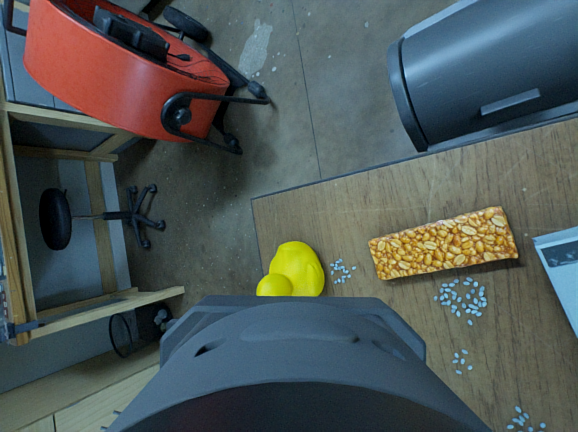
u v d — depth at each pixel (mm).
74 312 1942
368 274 334
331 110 1151
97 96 907
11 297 1196
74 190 2038
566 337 239
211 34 1508
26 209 1825
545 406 250
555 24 411
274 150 1330
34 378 1747
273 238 411
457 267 270
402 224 307
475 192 268
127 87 905
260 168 1387
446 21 511
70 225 1522
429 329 300
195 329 114
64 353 1872
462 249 264
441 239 274
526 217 248
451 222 268
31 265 1807
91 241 2075
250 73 1377
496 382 270
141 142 1983
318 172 1207
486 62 462
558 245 200
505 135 252
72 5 1132
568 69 429
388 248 303
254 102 1189
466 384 284
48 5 822
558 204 235
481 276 270
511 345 261
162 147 1844
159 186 1898
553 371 245
